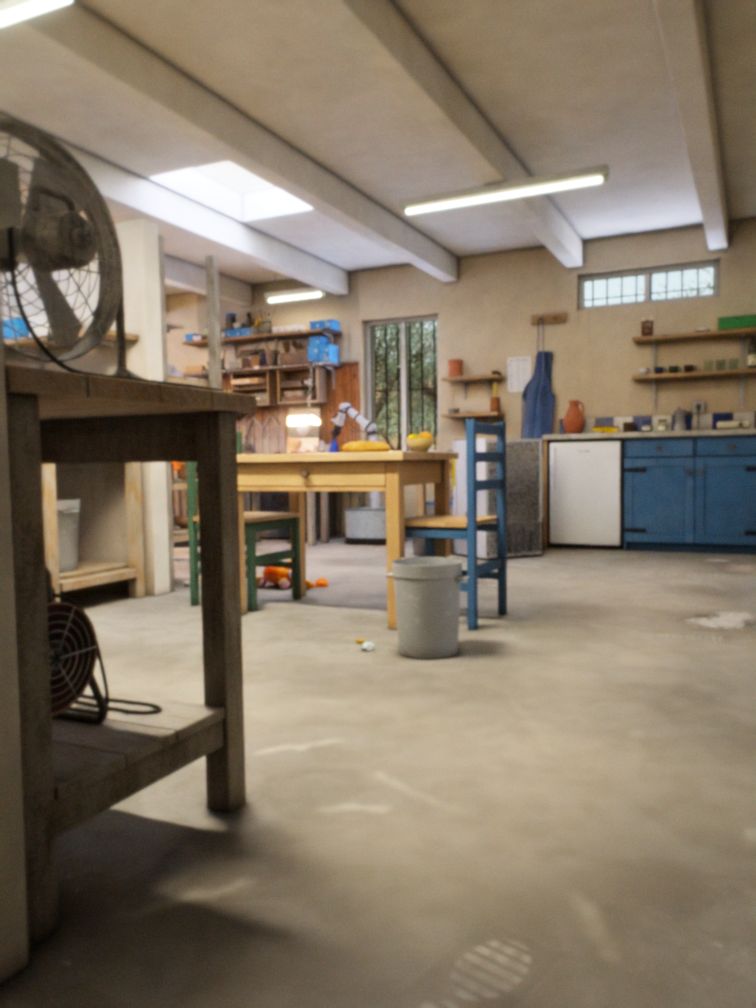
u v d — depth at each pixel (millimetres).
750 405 6116
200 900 1291
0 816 1085
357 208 5274
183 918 1242
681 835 1489
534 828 1523
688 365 6141
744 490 5649
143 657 2916
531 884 1324
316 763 1864
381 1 3046
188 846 1473
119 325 1647
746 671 2611
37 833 1178
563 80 3807
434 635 2810
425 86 3454
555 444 6191
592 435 6041
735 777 1754
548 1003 1038
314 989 1071
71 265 1394
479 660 2796
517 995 1054
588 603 3865
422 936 1185
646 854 1419
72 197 1524
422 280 7199
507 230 6256
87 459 1740
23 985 1092
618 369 6516
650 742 1972
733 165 4960
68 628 1495
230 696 1605
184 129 3797
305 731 2086
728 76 3805
